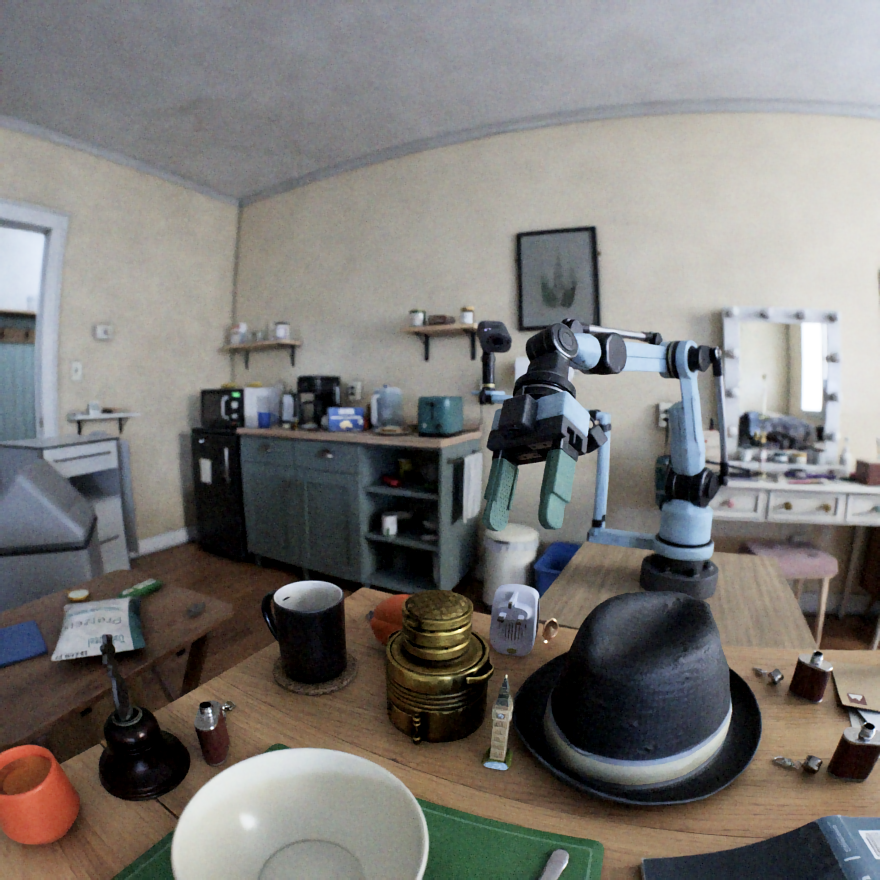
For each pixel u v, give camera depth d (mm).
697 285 1825
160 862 183
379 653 504
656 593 403
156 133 1964
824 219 1497
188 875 148
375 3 1249
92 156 1952
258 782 235
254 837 208
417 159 2411
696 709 278
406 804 218
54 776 189
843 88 1209
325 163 2591
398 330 2544
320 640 422
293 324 2896
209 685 407
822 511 1286
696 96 1626
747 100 1539
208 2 1121
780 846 163
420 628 362
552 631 518
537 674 436
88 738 733
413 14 1317
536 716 379
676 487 744
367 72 1692
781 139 1531
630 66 1516
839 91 1239
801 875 136
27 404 2945
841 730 265
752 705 327
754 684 373
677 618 378
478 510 2194
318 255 2770
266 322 3010
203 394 2685
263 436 2349
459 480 2100
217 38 1334
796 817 195
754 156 1611
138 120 1801
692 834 212
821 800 201
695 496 713
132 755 250
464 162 2285
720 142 1677
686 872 175
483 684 369
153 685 1276
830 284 1526
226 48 1408
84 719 721
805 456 1530
